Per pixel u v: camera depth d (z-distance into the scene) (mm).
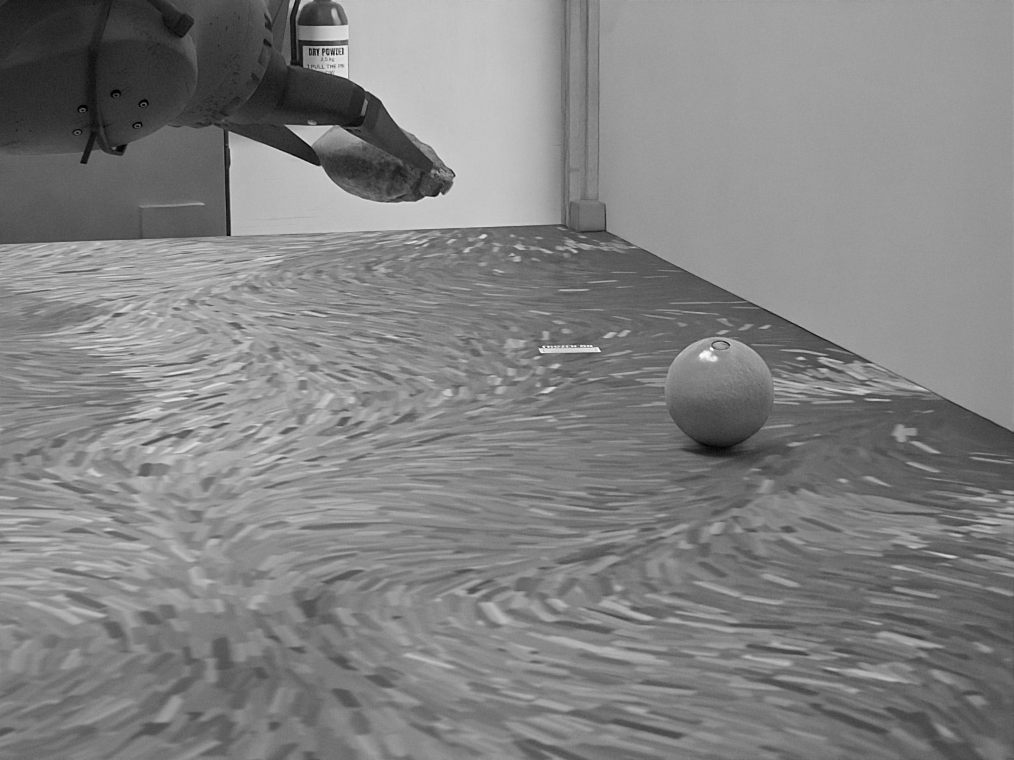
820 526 1459
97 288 2386
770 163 2213
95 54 1130
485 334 2122
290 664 1194
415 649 1218
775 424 1749
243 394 1861
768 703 1134
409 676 1175
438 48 5704
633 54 2649
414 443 1689
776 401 1830
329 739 1086
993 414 1752
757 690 1153
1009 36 1691
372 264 2543
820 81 2072
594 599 1306
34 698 1144
